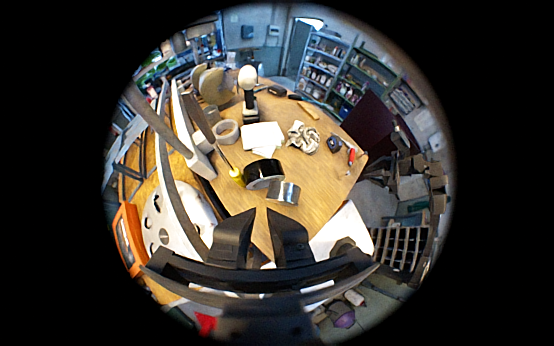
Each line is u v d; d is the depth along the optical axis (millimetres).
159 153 149
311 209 338
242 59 1445
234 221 75
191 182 308
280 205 329
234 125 358
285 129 438
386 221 1310
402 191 1326
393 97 827
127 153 259
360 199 1377
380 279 661
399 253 466
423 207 736
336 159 424
